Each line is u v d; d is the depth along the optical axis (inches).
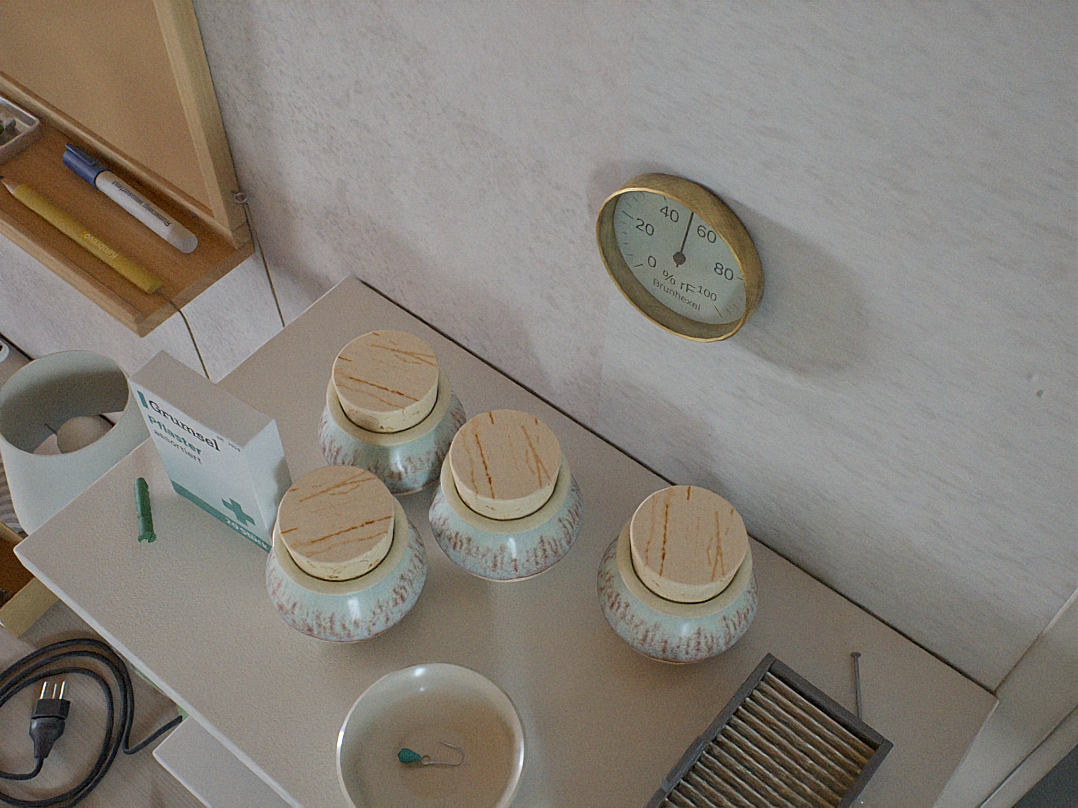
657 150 20.21
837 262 19.17
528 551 24.06
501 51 21.17
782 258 19.93
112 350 48.97
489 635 24.52
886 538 23.06
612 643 24.46
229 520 25.55
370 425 24.64
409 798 22.19
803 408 22.14
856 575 24.53
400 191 26.42
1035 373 17.99
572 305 24.91
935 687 24.00
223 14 26.45
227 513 25.27
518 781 21.74
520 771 21.85
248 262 34.30
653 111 19.67
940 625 23.75
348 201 28.23
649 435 26.24
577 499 24.98
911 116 16.47
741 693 22.78
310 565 22.28
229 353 40.20
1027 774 25.03
